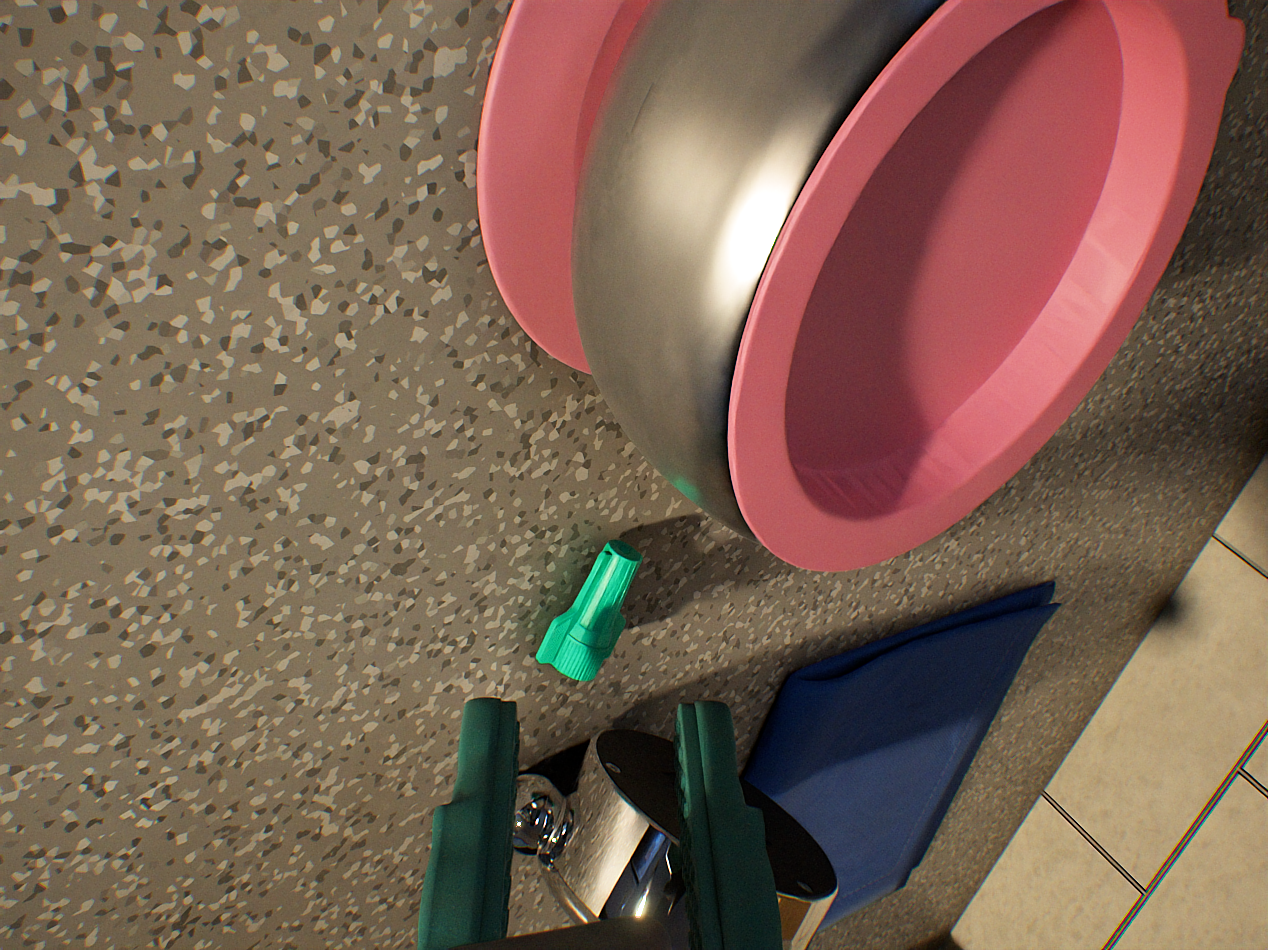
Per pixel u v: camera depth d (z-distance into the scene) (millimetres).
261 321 237
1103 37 241
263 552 267
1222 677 623
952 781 570
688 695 404
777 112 196
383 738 324
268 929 337
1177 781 637
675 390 219
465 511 297
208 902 317
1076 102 247
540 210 259
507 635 332
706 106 202
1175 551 607
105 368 223
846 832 531
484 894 239
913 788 550
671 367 217
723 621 393
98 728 266
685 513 351
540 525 316
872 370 254
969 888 697
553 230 264
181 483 246
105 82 197
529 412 293
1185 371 502
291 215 229
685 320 210
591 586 329
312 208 231
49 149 198
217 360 236
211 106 210
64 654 250
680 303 210
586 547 332
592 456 314
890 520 263
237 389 242
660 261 211
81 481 232
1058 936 678
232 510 256
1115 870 658
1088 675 627
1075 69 241
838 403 253
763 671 425
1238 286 489
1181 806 636
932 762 547
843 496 259
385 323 254
